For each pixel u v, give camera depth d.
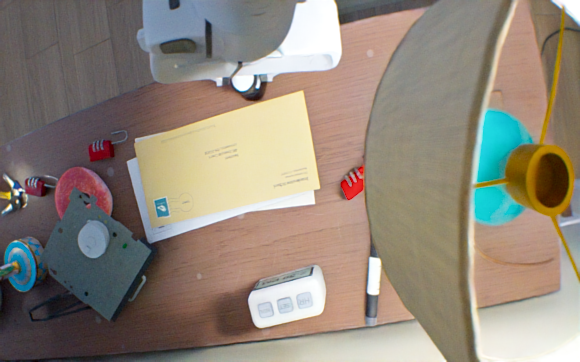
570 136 1.034
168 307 0.599
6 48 1.517
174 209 0.562
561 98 1.022
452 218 0.120
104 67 1.413
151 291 0.602
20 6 1.465
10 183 0.640
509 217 0.319
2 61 1.533
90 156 0.575
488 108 0.325
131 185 0.580
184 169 0.549
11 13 1.482
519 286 0.462
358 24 0.462
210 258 0.568
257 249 0.547
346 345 0.527
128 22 1.359
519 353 0.386
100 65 1.416
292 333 0.555
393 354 0.472
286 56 0.369
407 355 0.460
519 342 0.405
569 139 1.037
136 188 0.574
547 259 0.445
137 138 0.563
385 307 0.515
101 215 0.552
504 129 0.296
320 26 0.363
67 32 1.428
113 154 0.574
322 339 0.562
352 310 0.528
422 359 0.442
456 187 0.117
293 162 0.509
